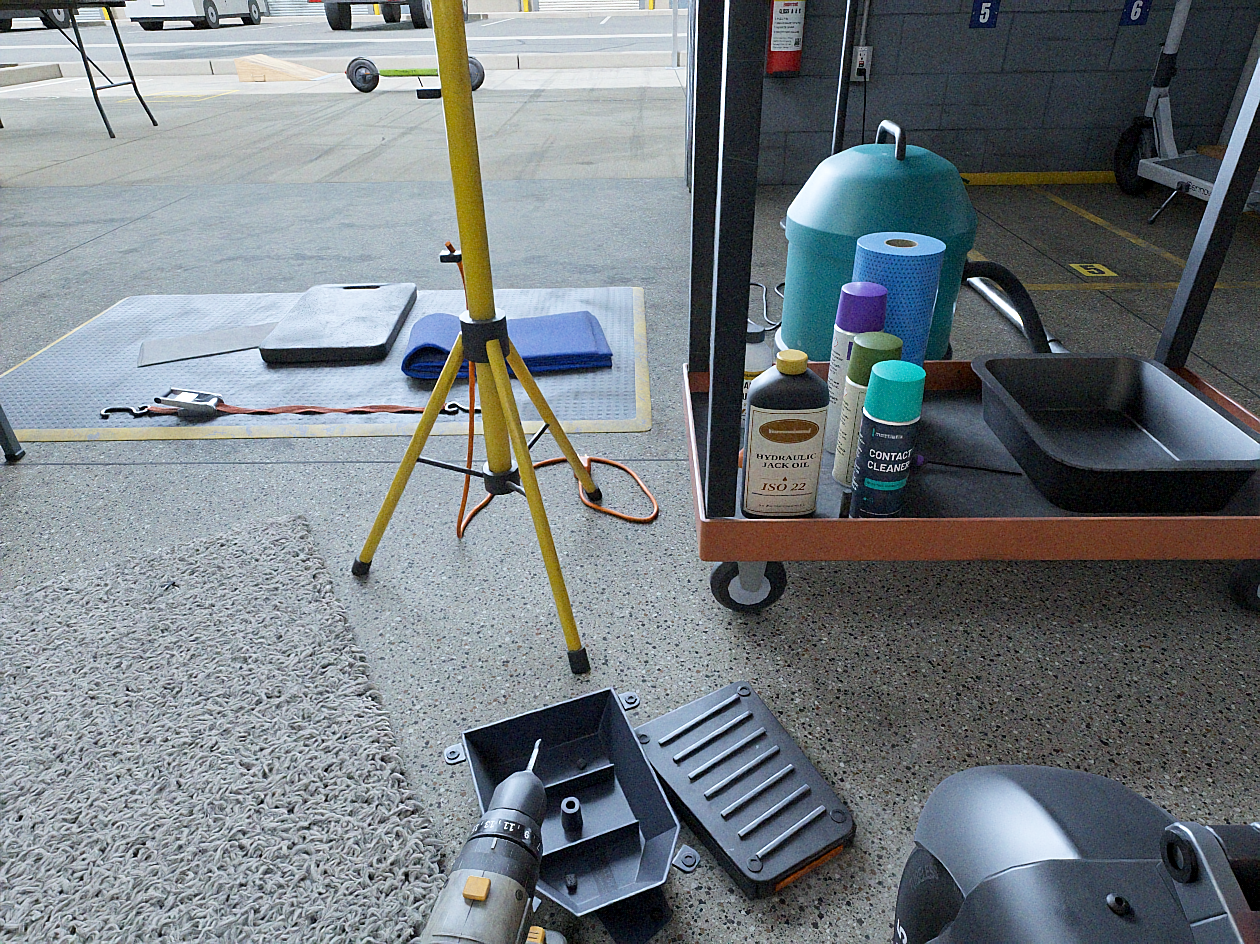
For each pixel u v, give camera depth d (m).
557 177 3.513
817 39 3.023
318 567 1.128
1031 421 1.029
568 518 1.250
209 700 0.918
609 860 0.756
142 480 1.370
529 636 1.024
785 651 0.993
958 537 0.914
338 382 1.674
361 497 1.312
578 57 8.233
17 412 1.578
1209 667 0.958
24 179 3.680
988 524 0.904
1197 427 1.069
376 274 2.349
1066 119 3.156
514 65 8.280
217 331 1.935
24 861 0.753
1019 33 3.003
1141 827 0.402
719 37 1.015
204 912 0.704
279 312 2.049
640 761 0.802
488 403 0.984
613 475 1.358
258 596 1.071
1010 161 3.240
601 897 0.716
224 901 0.716
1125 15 2.967
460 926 0.499
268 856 0.748
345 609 1.075
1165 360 1.237
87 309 2.128
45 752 0.857
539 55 8.230
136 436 1.499
